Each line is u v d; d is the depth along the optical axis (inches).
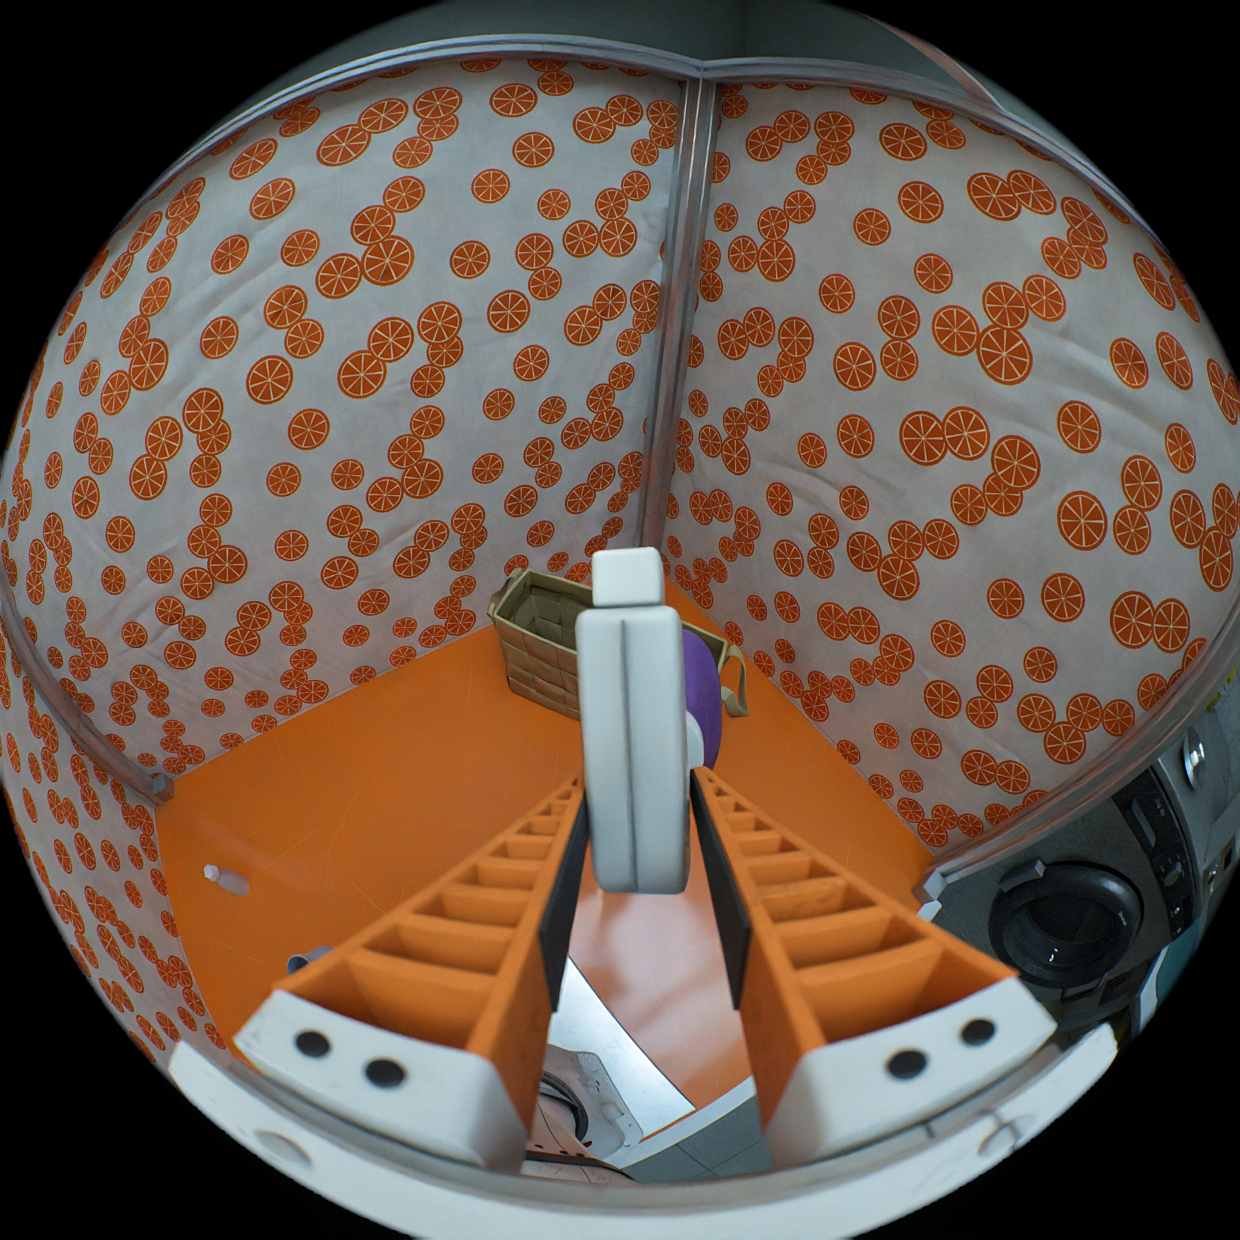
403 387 18.51
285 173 7.26
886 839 24.46
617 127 13.31
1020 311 9.70
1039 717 15.33
